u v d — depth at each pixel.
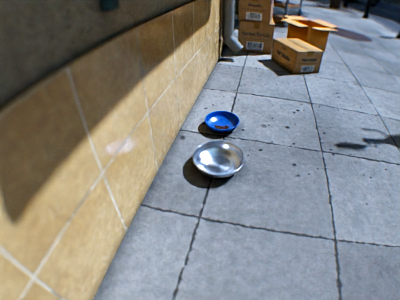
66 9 0.329
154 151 0.785
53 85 0.327
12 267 0.280
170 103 0.859
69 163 0.395
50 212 0.358
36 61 0.301
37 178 0.324
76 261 0.438
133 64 0.554
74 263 0.431
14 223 0.285
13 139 0.273
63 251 0.397
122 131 0.563
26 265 0.308
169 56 0.768
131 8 0.514
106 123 0.491
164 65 0.742
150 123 0.717
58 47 0.336
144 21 0.588
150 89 0.675
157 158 0.821
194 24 0.968
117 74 0.496
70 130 0.385
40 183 0.331
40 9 0.280
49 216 0.357
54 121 0.344
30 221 0.316
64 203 0.392
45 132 0.329
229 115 1.060
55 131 0.350
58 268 0.384
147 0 0.576
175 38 0.788
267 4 1.551
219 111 1.063
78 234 0.440
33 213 0.321
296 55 1.411
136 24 0.553
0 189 0.259
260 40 1.737
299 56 1.415
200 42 1.113
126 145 0.594
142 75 0.611
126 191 0.629
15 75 0.271
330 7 4.859
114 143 0.536
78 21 0.363
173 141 0.965
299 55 1.411
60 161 0.371
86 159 0.442
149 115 0.701
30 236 0.316
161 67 0.722
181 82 0.940
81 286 0.458
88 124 0.432
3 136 0.256
